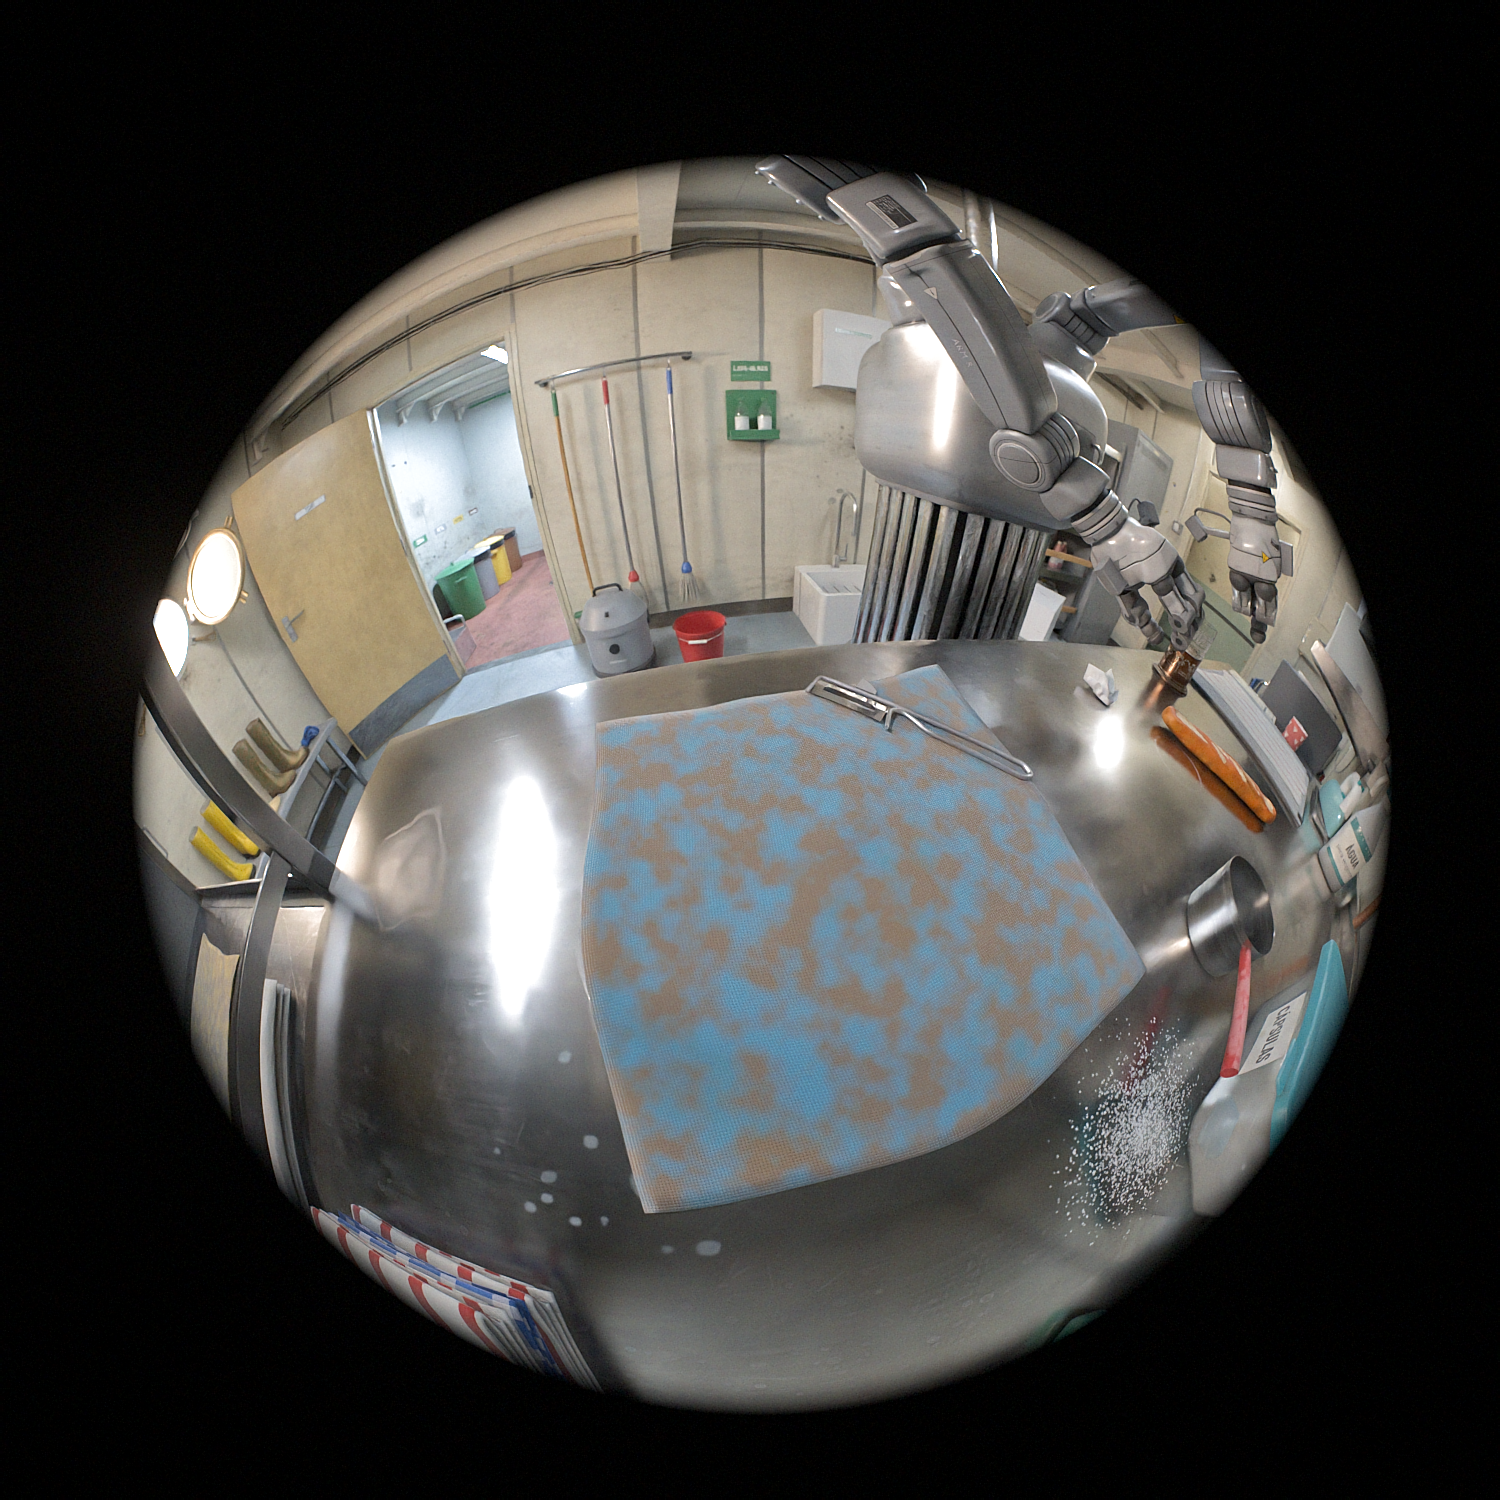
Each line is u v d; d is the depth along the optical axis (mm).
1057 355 195
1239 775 209
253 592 518
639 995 155
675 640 2105
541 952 166
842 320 852
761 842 209
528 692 1848
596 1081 128
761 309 848
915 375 274
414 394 1058
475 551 2606
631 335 860
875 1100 124
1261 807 186
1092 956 152
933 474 362
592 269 427
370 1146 66
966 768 242
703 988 159
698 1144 112
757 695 292
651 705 287
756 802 226
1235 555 105
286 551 583
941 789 231
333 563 891
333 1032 104
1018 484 229
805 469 1627
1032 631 1629
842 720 272
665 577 1984
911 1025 145
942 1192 90
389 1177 57
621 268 505
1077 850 198
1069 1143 89
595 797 228
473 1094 112
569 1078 127
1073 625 2210
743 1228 86
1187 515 1098
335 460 548
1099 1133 87
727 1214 91
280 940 155
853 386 1161
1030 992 146
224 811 80
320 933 145
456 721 287
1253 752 266
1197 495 911
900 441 372
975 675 318
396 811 221
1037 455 179
